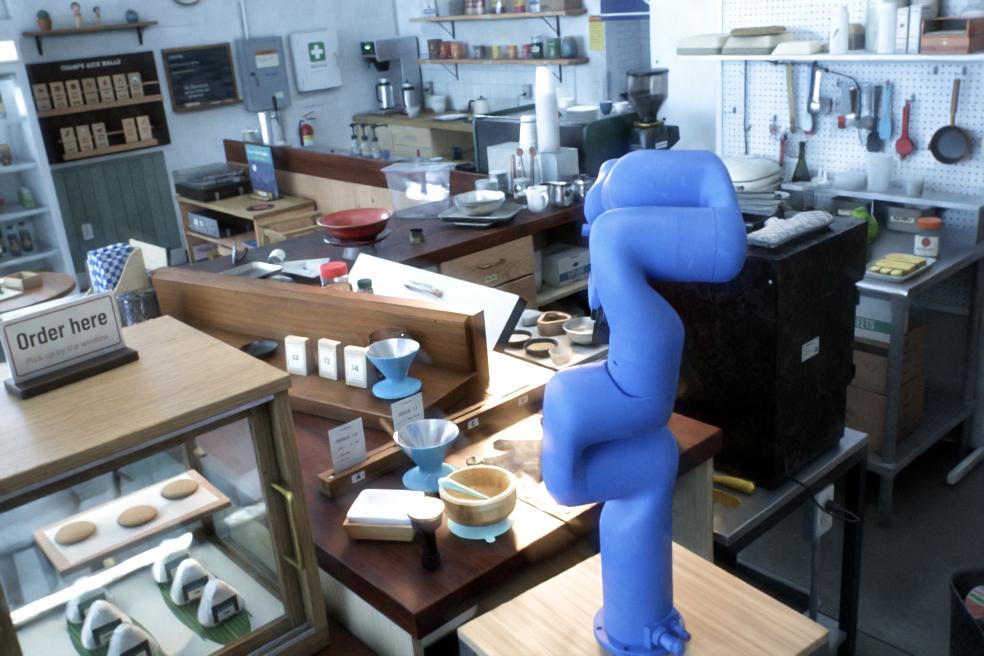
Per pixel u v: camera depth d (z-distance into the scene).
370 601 1.447
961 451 3.647
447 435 1.691
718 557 1.952
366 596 1.453
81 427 1.229
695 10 5.086
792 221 2.047
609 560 1.210
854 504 2.328
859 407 3.258
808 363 2.053
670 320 1.025
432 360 2.112
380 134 8.040
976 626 2.047
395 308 2.134
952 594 2.176
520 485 1.663
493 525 1.536
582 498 1.142
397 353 2.007
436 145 7.582
